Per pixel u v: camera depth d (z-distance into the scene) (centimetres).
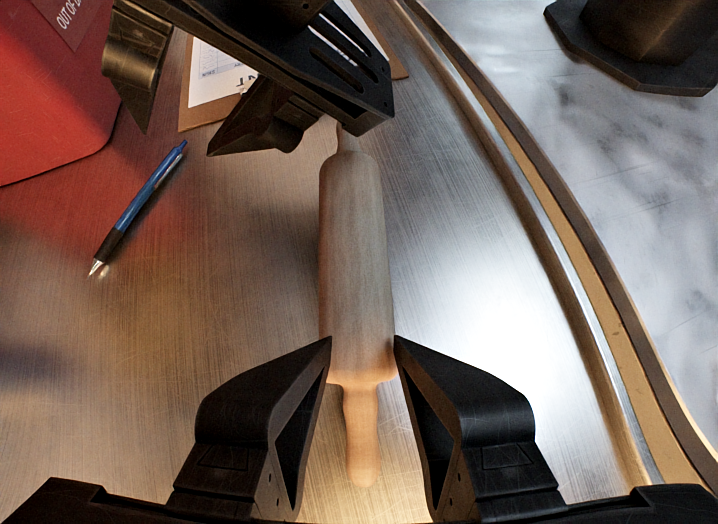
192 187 22.6
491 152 22.4
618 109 22.7
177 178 23.0
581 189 19.3
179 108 26.6
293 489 8.5
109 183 23.3
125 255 20.4
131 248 20.7
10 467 14.7
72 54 20.4
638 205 18.7
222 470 5.8
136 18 8.1
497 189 21.5
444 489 7.2
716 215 18.1
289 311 18.5
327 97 13.0
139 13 7.9
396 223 20.6
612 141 21.1
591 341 16.0
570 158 20.4
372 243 15.8
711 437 12.7
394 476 14.7
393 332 14.8
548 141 21.0
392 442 15.4
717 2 20.1
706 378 13.8
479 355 17.0
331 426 15.8
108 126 25.2
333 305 14.5
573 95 23.3
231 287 19.2
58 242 21.2
